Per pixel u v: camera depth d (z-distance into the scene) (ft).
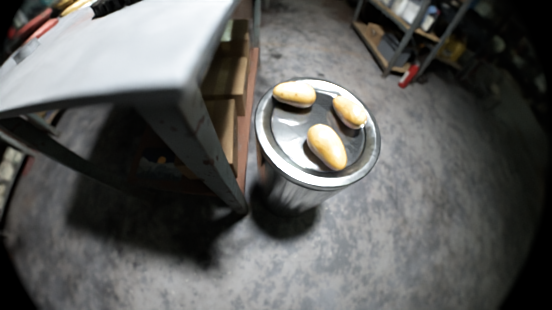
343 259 2.356
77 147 3.100
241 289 2.105
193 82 0.210
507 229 2.199
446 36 2.997
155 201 2.694
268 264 2.324
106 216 2.422
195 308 1.881
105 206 2.514
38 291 1.228
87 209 2.416
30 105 0.174
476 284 1.719
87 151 3.069
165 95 0.196
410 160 3.309
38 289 1.251
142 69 0.192
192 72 0.203
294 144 1.167
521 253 1.715
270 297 2.059
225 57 2.990
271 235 2.557
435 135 3.738
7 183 1.848
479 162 3.344
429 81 5.130
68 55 0.250
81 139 3.226
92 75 0.194
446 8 3.328
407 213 2.711
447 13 3.389
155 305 1.804
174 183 2.247
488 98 5.510
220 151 0.931
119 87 0.178
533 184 2.841
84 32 0.324
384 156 3.338
